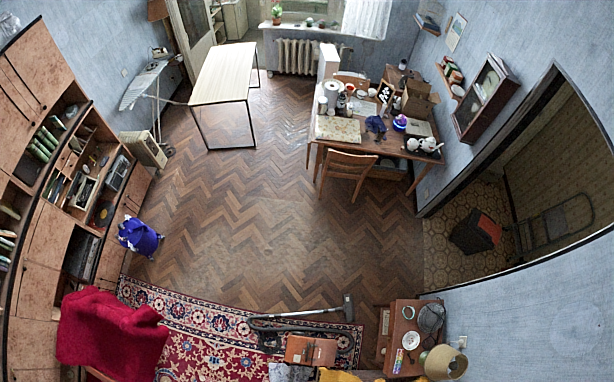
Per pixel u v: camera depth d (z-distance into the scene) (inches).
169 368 65.13
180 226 91.16
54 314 45.22
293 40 107.53
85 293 54.57
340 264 85.83
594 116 15.52
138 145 84.90
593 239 16.20
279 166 104.46
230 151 108.00
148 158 93.67
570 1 11.60
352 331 74.43
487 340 36.62
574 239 50.36
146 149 85.54
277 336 73.41
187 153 107.62
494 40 40.64
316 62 124.06
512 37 33.25
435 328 50.71
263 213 94.53
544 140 71.70
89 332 49.42
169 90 121.01
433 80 82.32
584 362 10.12
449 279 81.96
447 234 90.82
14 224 33.89
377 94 82.11
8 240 29.89
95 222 71.37
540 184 75.21
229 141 110.70
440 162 71.73
